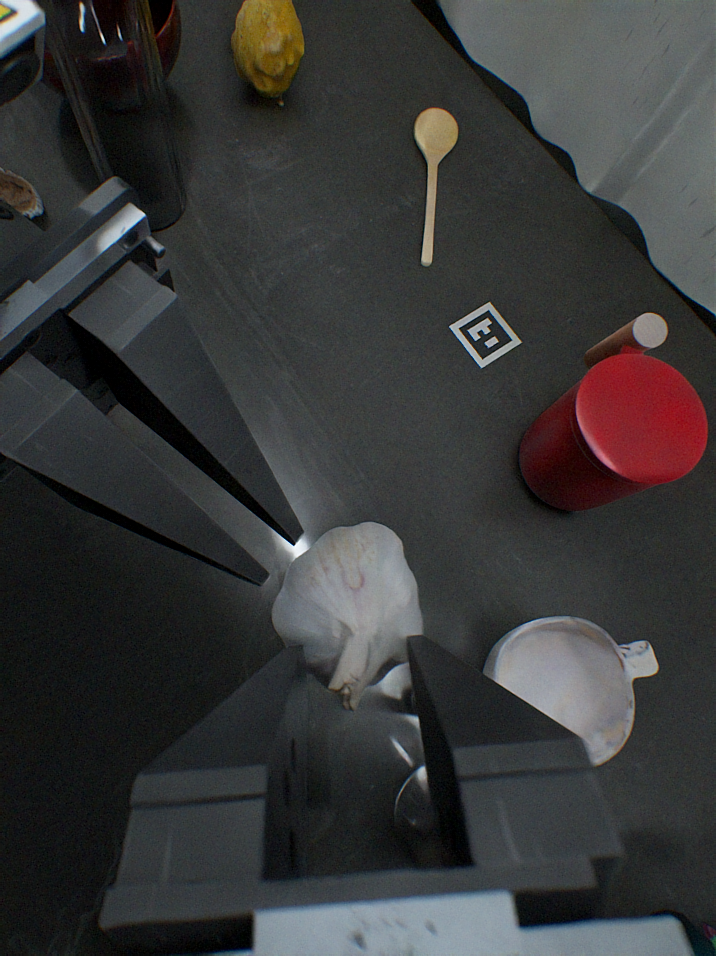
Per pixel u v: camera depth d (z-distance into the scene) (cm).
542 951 9.3
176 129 54.2
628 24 47.0
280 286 51.2
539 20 53.4
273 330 50.0
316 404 48.7
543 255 54.9
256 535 45.4
